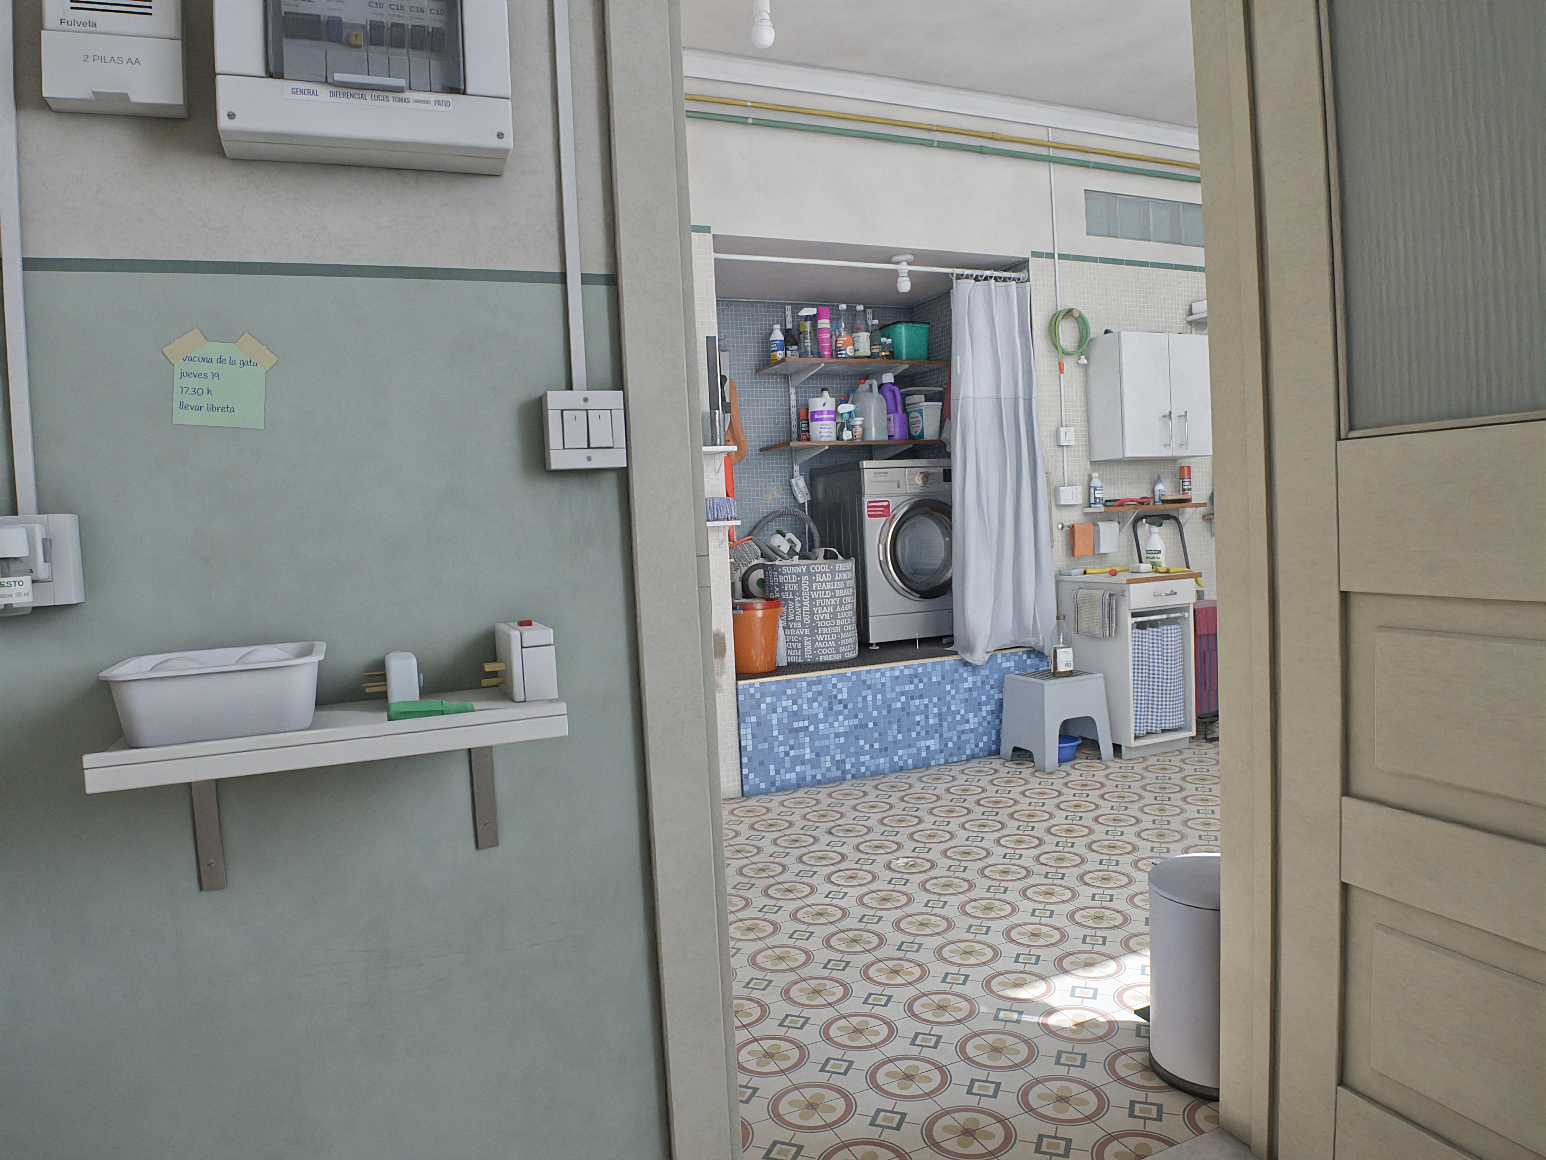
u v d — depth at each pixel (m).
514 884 1.006
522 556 1.000
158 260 0.863
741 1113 1.757
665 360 1.035
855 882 2.880
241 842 0.905
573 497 1.018
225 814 0.899
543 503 1.006
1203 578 4.771
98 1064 0.861
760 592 4.611
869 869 2.982
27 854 0.836
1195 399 4.407
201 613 0.887
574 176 0.999
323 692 0.930
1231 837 1.574
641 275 1.022
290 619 0.917
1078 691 4.039
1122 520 4.560
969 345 4.229
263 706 0.769
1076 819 3.346
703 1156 1.079
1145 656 4.047
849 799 3.743
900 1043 1.971
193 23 0.865
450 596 0.973
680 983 1.063
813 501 4.957
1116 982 2.170
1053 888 2.745
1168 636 4.123
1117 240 4.503
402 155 0.906
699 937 1.070
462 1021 0.989
